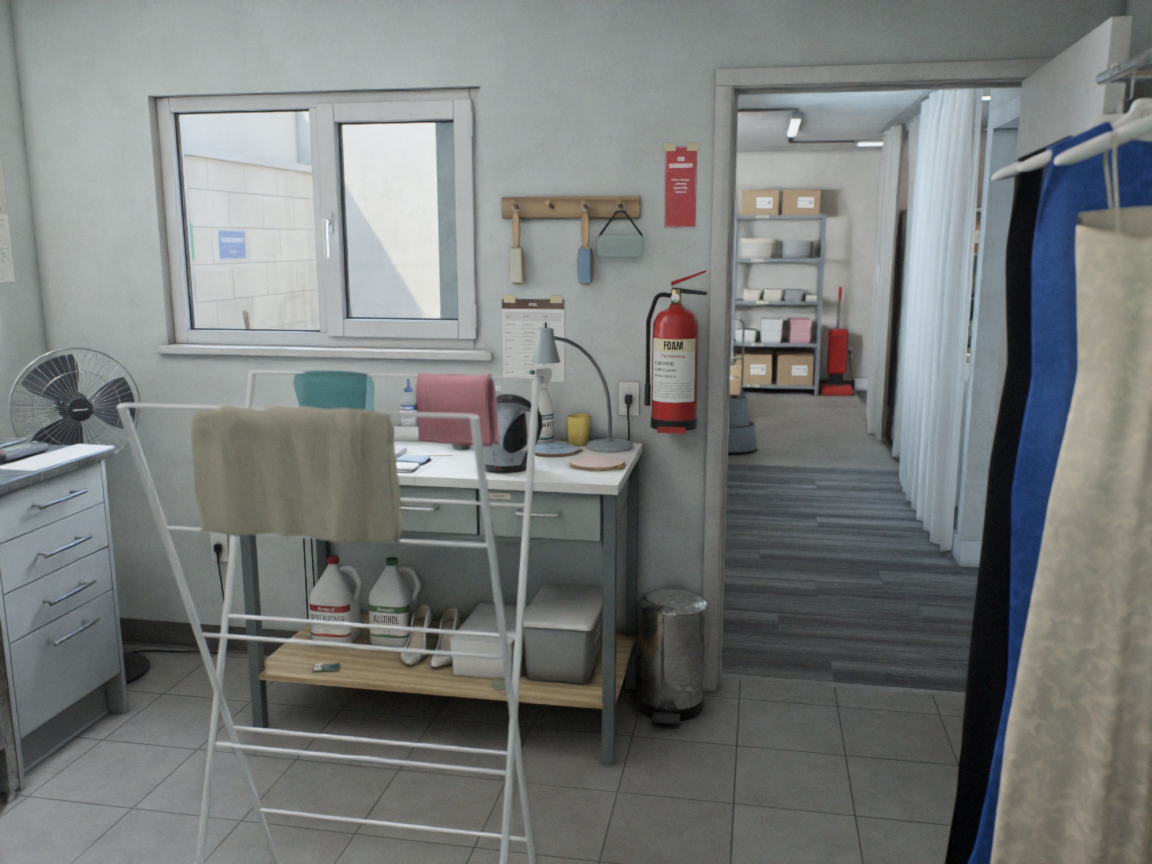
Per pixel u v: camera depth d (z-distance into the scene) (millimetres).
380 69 3274
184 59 3392
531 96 3201
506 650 1746
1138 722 1557
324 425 1551
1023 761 1632
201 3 3343
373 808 2756
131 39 3413
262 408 1577
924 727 3208
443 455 3141
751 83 3060
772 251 9971
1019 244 1879
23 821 2694
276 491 1588
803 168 10080
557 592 3296
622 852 2555
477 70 3217
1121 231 1494
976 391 4619
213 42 3361
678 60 3097
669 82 3114
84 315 3650
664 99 3127
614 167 3196
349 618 3351
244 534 1613
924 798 2800
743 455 7257
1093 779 1579
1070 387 1701
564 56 3158
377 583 3347
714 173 3129
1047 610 1576
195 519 3729
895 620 4110
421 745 1922
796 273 10291
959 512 4814
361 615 3634
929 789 2846
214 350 3548
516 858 2531
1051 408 1719
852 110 6895
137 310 3606
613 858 2530
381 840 2607
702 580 3408
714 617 3413
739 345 10084
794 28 3017
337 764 2985
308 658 3261
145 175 3500
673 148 3148
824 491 6217
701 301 3227
